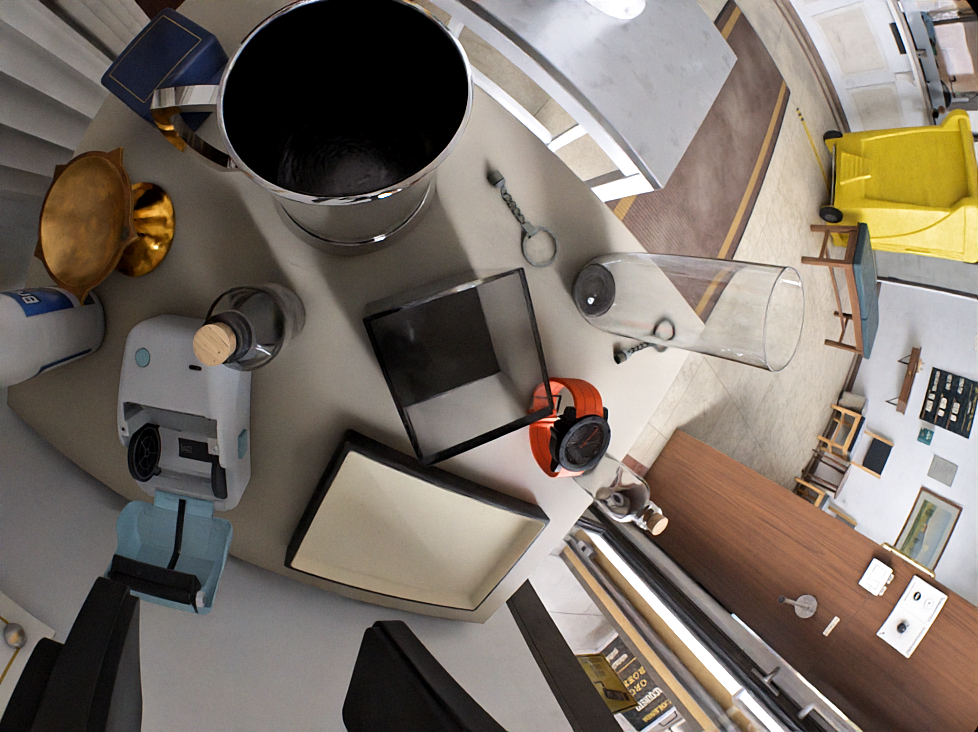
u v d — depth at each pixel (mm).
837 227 1392
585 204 233
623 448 312
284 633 205
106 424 164
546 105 932
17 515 93
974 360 1160
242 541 221
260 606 214
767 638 689
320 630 230
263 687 150
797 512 851
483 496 250
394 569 263
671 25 269
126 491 179
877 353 2409
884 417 2126
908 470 1668
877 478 1974
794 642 603
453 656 284
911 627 290
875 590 457
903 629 305
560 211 228
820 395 2287
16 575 68
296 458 219
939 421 1467
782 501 923
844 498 2237
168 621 143
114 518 171
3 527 77
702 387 1519
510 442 268
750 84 1145
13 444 119
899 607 361
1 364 65
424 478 229
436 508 257
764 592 800
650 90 290
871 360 2466
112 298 149
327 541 237
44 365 97
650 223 1166
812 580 677
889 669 277
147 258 148
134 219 127
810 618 608
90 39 171
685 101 306
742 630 760
